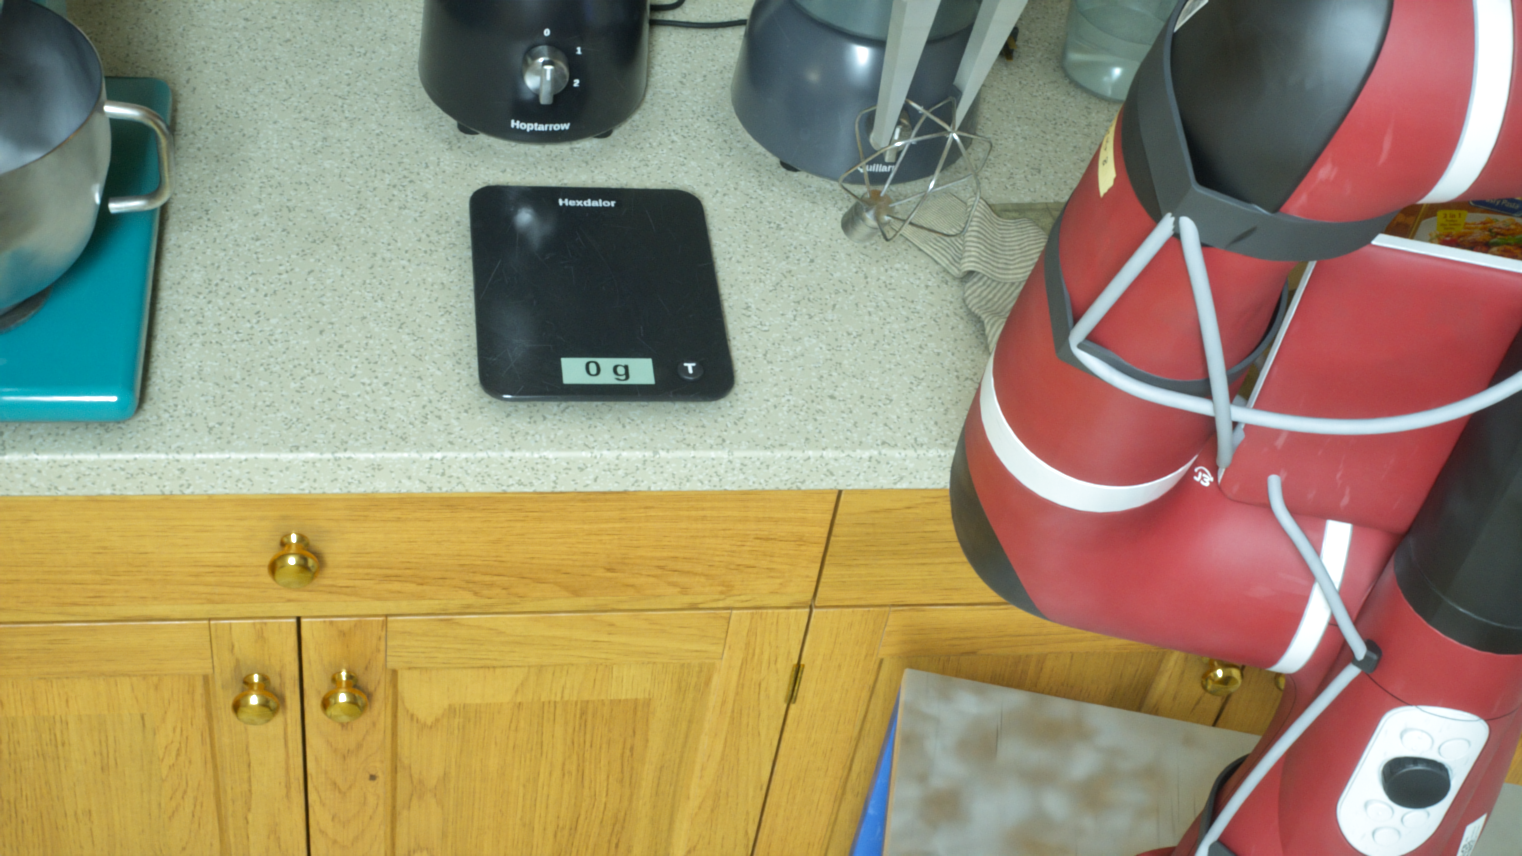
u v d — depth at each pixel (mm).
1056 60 1680
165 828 1574
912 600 1493
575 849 1678
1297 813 1017
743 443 1305
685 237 1418
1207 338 728
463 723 1528
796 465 1314
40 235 1149
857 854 1468
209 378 1280
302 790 1560
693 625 1479
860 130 1465
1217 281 713
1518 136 641
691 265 1397
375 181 1442
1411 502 915
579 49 1424
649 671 1523
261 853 1615
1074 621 1015
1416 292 832
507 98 1449
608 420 1303
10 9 1227
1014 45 1650
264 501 1319
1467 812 1014
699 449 1296
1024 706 1341
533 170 1477
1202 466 970
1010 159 1570
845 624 1503
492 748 1557
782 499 1390
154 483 1243
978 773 1297
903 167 1493
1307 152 647
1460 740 938
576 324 1338
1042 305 821
